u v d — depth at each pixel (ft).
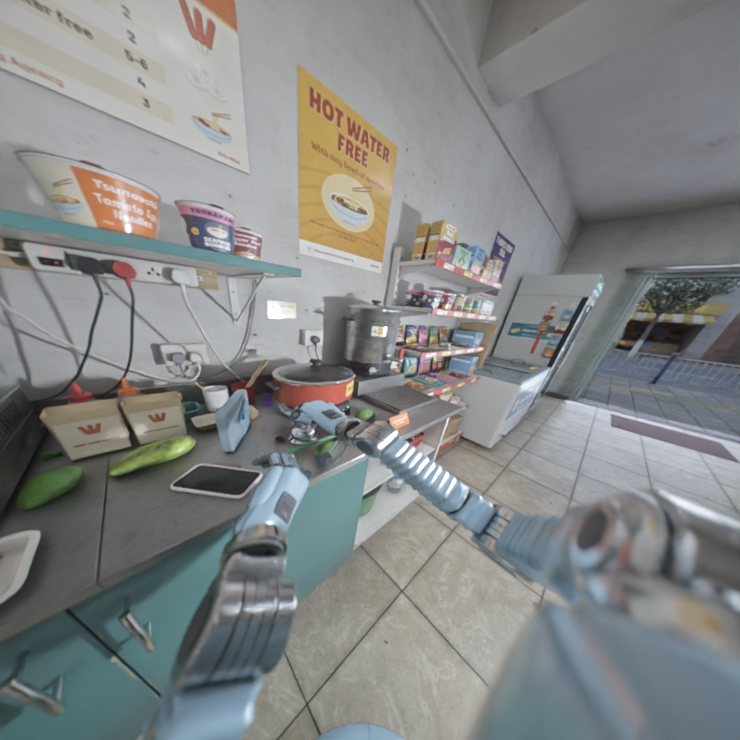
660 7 2.530
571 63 3.147
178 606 1.437
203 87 1.786
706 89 4.043
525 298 7.643
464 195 4.250
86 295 1.846
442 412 3.087
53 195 1.099
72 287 1.785
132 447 1.849
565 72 3.265
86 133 1.558
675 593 0.284
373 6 2.270
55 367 1.896
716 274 7.933
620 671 0.188
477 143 3.926
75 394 1.769
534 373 6.360
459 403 6.183
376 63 2.485
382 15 2.346
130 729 1.618
